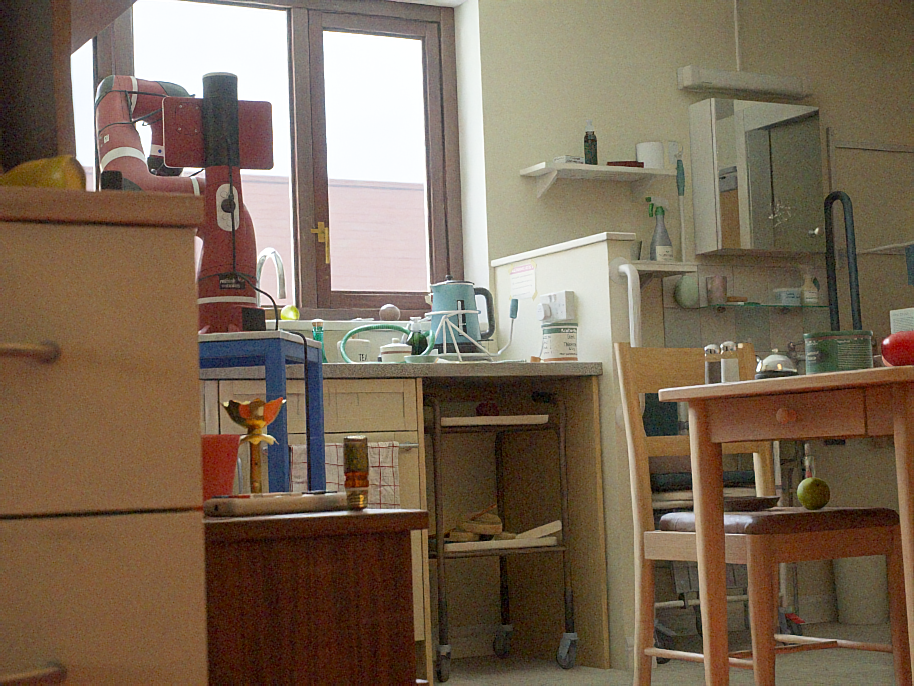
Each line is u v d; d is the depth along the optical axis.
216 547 1.810
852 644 3.754
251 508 1.936
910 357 3.023
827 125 6.211
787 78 6.044
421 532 4.629
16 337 1.159
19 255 1.165
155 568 1.192
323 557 1.868
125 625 1.179
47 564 1.156
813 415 3.203
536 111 5.620
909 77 6.423
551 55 5.666
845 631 5.646
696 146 5.872
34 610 1.150
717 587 3.487
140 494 1.191
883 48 6.373
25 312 1.164
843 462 6.115
